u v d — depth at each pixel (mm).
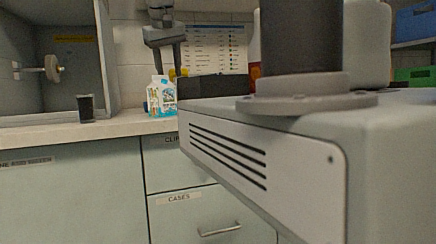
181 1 1048
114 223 644
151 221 671
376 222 97
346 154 103
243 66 1305
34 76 925
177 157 672
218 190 718
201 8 1155
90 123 631
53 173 589
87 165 609
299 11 137
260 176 166
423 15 1332
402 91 261
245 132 180
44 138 541
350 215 105
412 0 1591
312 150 119
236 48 1282
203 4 1102
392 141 95
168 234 689
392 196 99
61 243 612
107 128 575
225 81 690
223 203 727
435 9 1276
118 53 1130
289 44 141
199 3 1086
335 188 109
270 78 149
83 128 561
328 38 139
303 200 129
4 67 726
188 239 708
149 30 632
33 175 578
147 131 602
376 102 137
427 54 1682
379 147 93
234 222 745
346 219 106
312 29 137
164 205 677
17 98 784
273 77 147
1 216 569
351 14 255
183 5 1099
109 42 869
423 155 104
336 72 140
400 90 282
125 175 638
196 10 1180
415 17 1371
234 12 1248
